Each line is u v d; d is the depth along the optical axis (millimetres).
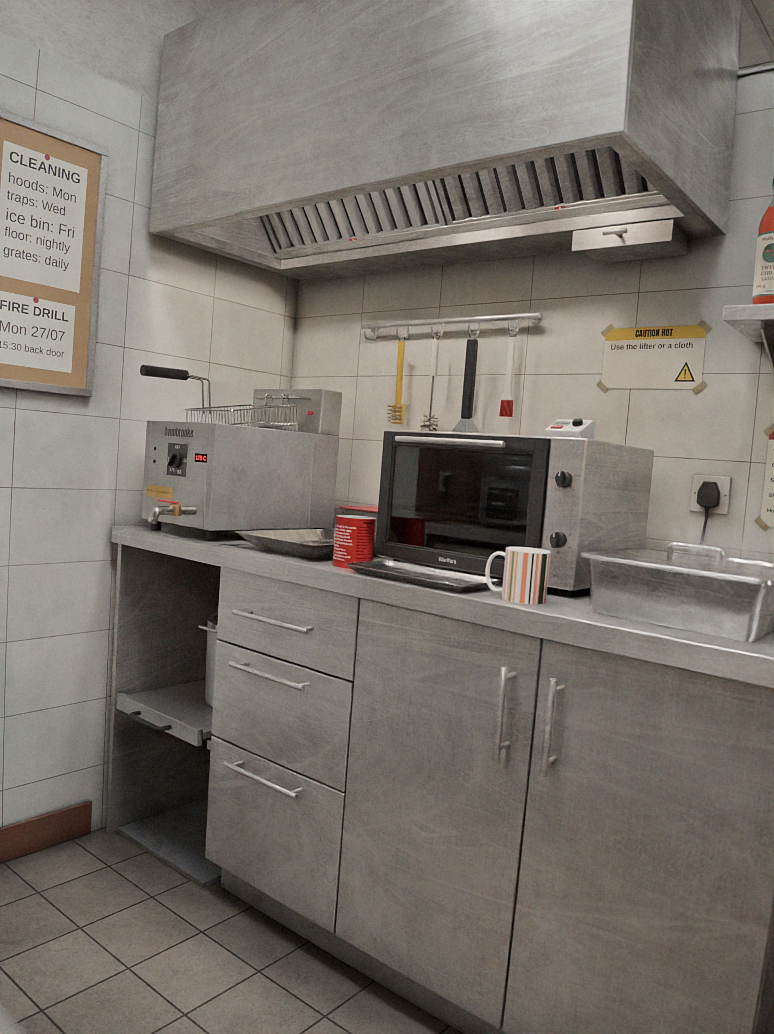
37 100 1874
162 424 2065
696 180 1567
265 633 1787
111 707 2199
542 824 1345
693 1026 1177
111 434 2143
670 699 1204
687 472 1819
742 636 1189
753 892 1124
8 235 1845
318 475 2230
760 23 2478
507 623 1365
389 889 1562
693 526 1811
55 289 1954
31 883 1922
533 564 1384
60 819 2123
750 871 1127
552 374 2037
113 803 2219
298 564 1690
